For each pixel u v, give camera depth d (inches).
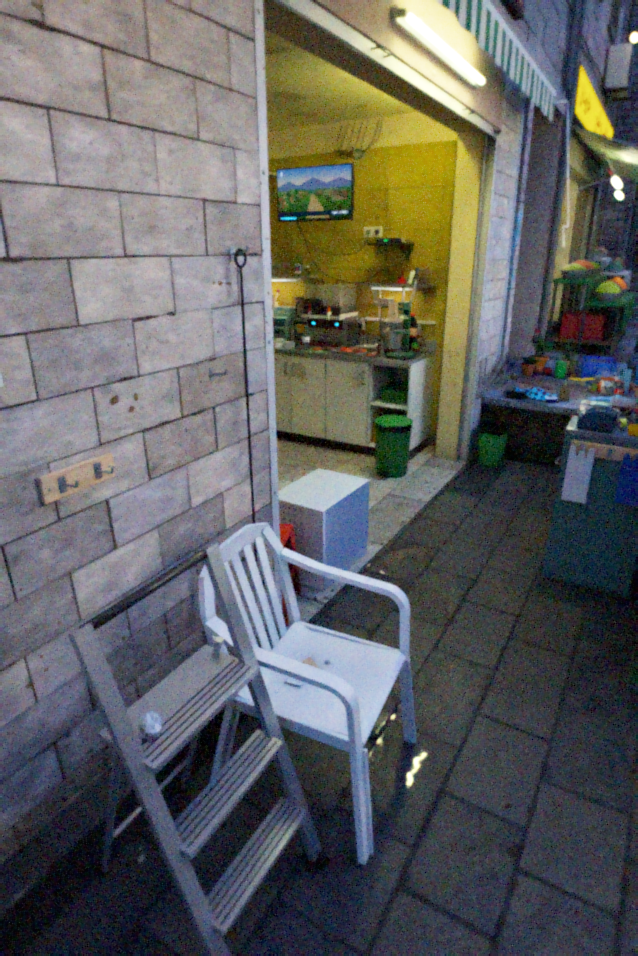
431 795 73.78
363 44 87.11
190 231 64.14
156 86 56.11
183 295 65.10
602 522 113.72
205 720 51.94
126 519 64.06
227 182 67.63
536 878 63.39
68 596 59.03
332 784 75.59
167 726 50.95
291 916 59.88
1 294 47.03
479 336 176.01
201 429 72.41
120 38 51.55
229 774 56.46
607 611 111.60
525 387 205.18
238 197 69.71
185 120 60.22
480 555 133.03
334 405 197.18
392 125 178.44
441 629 106.93
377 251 194.88
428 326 194.13
